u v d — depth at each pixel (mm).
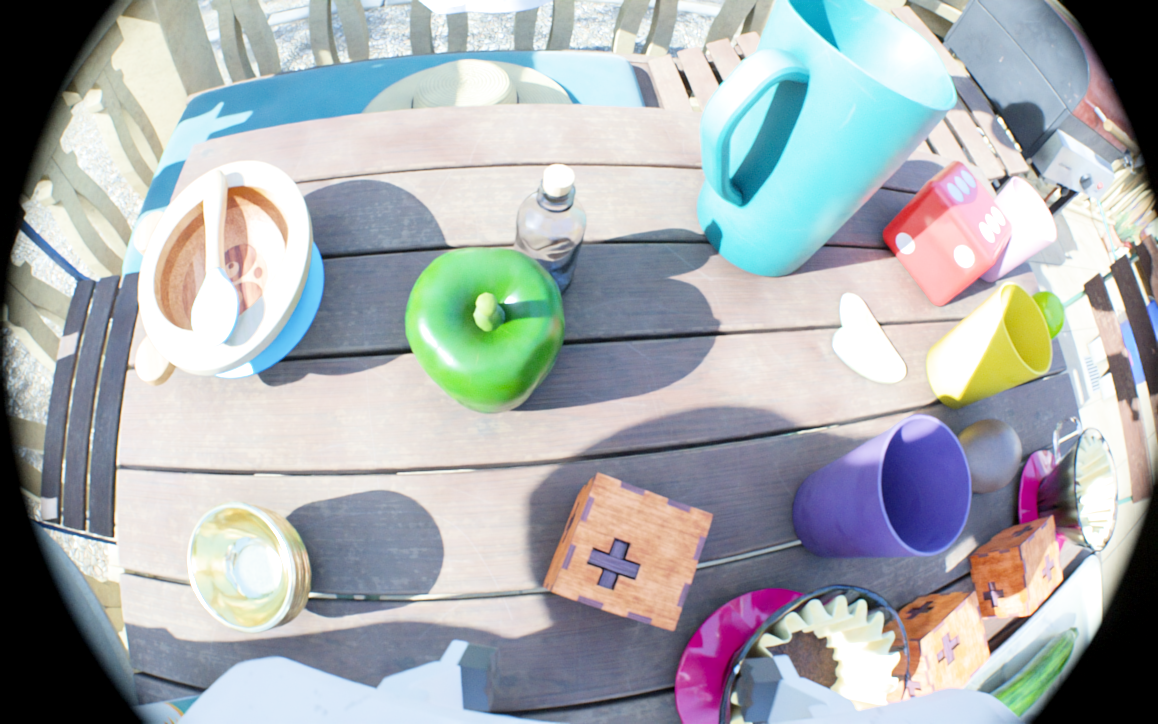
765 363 349
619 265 362
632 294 354
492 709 236
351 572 255
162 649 201
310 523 262
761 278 378
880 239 422
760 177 298
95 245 702
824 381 351
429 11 1017
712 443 330
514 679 246
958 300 413
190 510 246
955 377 335
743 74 221
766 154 282
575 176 390
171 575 225
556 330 251
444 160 379
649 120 429
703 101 1019
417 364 312
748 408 334
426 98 782
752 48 1025
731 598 282
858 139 233
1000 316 281
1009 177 855
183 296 275
